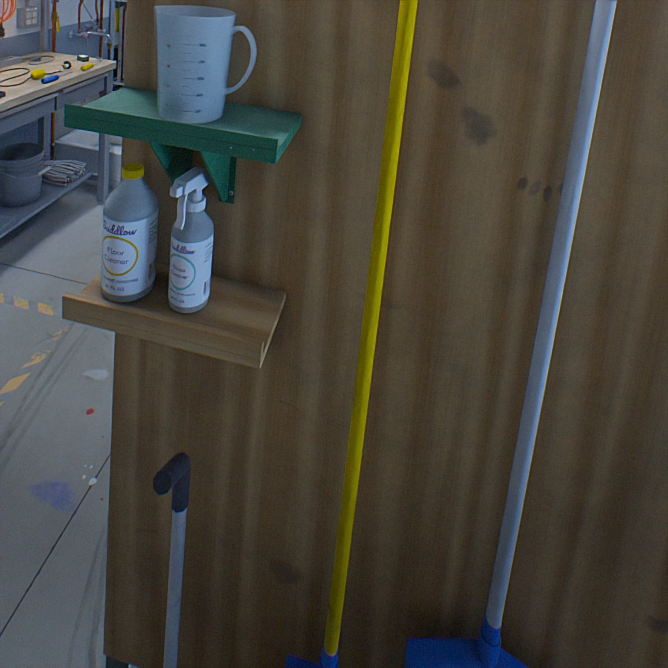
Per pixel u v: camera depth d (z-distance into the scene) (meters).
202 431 0.932
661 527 0.784
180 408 0.936
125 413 0.962
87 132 3.599
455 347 0.813
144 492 0.978
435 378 0.827
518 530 0.832
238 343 0.719
